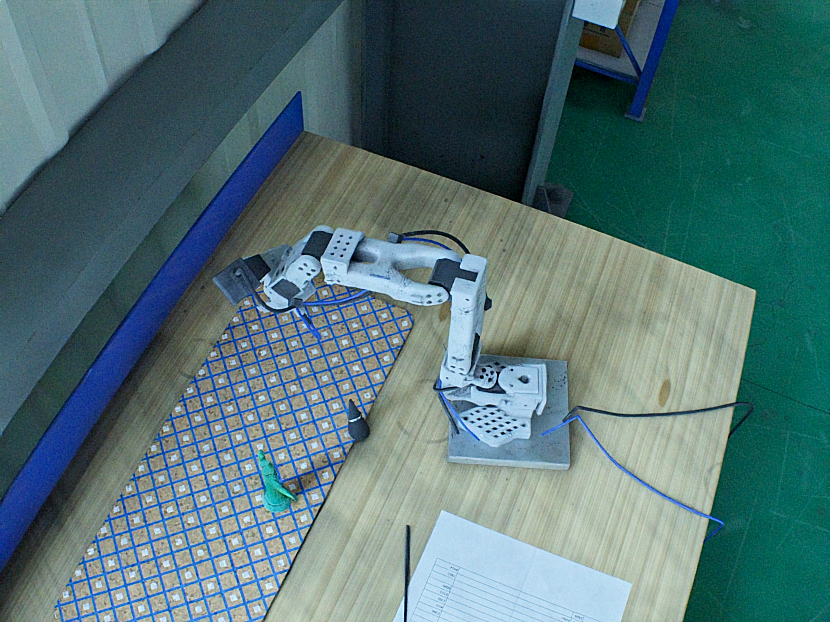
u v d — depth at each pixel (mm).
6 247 844
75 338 1140
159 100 992
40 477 838
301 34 1139
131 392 953
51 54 868
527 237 1132
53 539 839
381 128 2051
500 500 908
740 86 2673
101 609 797
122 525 854
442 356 1013
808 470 1847
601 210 2279
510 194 2098
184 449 913
